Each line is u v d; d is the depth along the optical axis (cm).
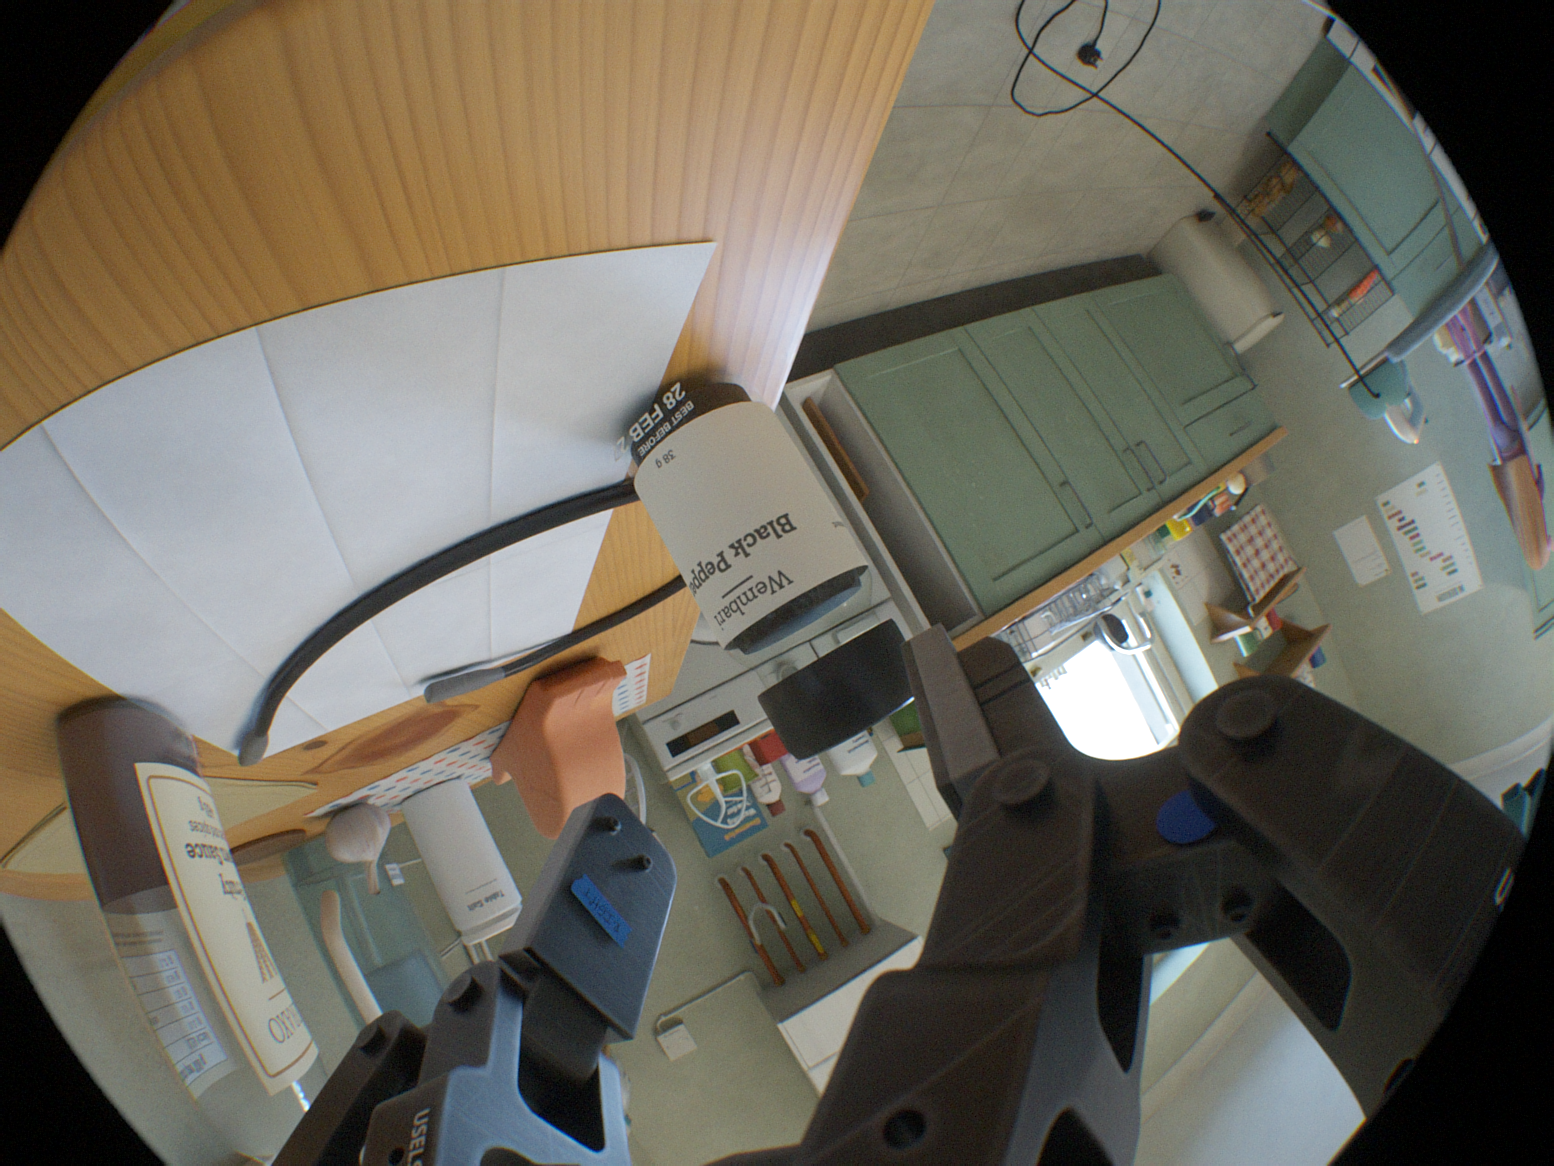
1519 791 57.0
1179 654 235.1
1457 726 173.3
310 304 8.5
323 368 9.8
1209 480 169.5
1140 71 107.6
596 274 11.6
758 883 173.5
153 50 11.9
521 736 44.5
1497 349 103.8
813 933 163.9
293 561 14.4
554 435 16.1
